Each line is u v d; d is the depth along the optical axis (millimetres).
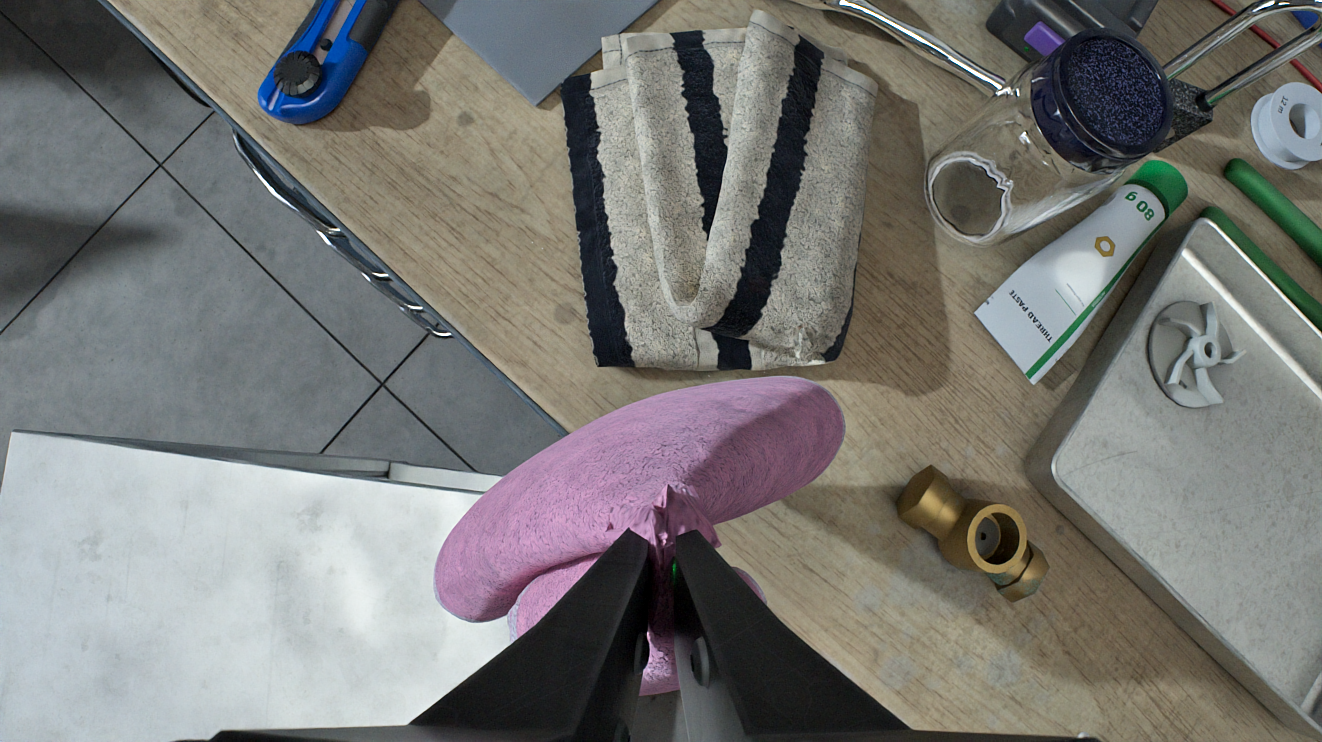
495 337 364
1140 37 426
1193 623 367
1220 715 388
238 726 368
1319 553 402
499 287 366
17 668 357
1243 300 406
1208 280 410
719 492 138
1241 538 396
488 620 228
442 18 373
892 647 370
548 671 79
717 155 359
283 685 373
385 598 384
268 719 370
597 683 78
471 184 370
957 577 377
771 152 352
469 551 193
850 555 372
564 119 373
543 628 87
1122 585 388
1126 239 376
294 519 383
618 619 90
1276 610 395
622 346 354
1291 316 388
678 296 340
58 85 1213
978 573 379
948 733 61
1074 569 385
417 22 375
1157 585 363
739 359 364
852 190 366
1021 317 387
